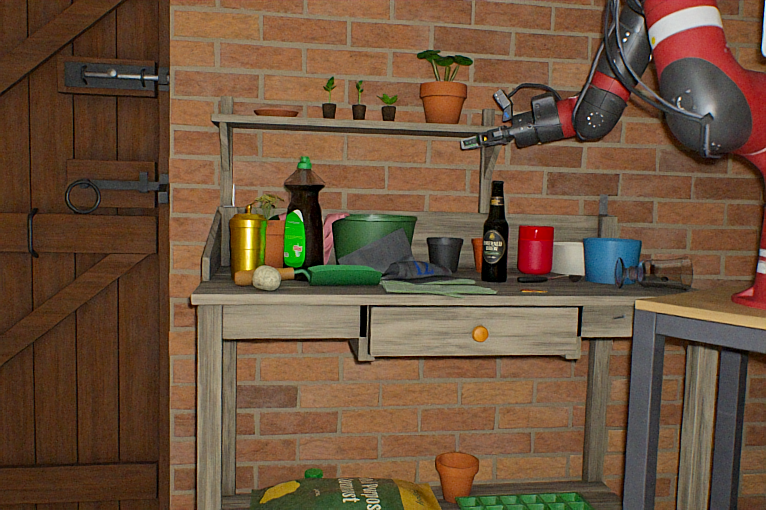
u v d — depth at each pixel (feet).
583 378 6.665
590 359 6.542
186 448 6.140
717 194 6.692
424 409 6.444
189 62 5.841
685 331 3.673
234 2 5.849
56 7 5.800
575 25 6.324
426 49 6.141
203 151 5.930
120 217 5.957
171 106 5.852
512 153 6.348
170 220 5.943
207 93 5.889
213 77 5.885
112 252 5.974
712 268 6.761
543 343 4.624
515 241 6.318
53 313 5.952
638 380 3.882
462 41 6.178
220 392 4.381
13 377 6.023
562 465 6.711
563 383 6.635
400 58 6.105
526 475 6.661
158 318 6.163
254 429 6.223
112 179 5.853
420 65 6.139
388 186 6.200
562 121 5.038
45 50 5.750
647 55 4.391
